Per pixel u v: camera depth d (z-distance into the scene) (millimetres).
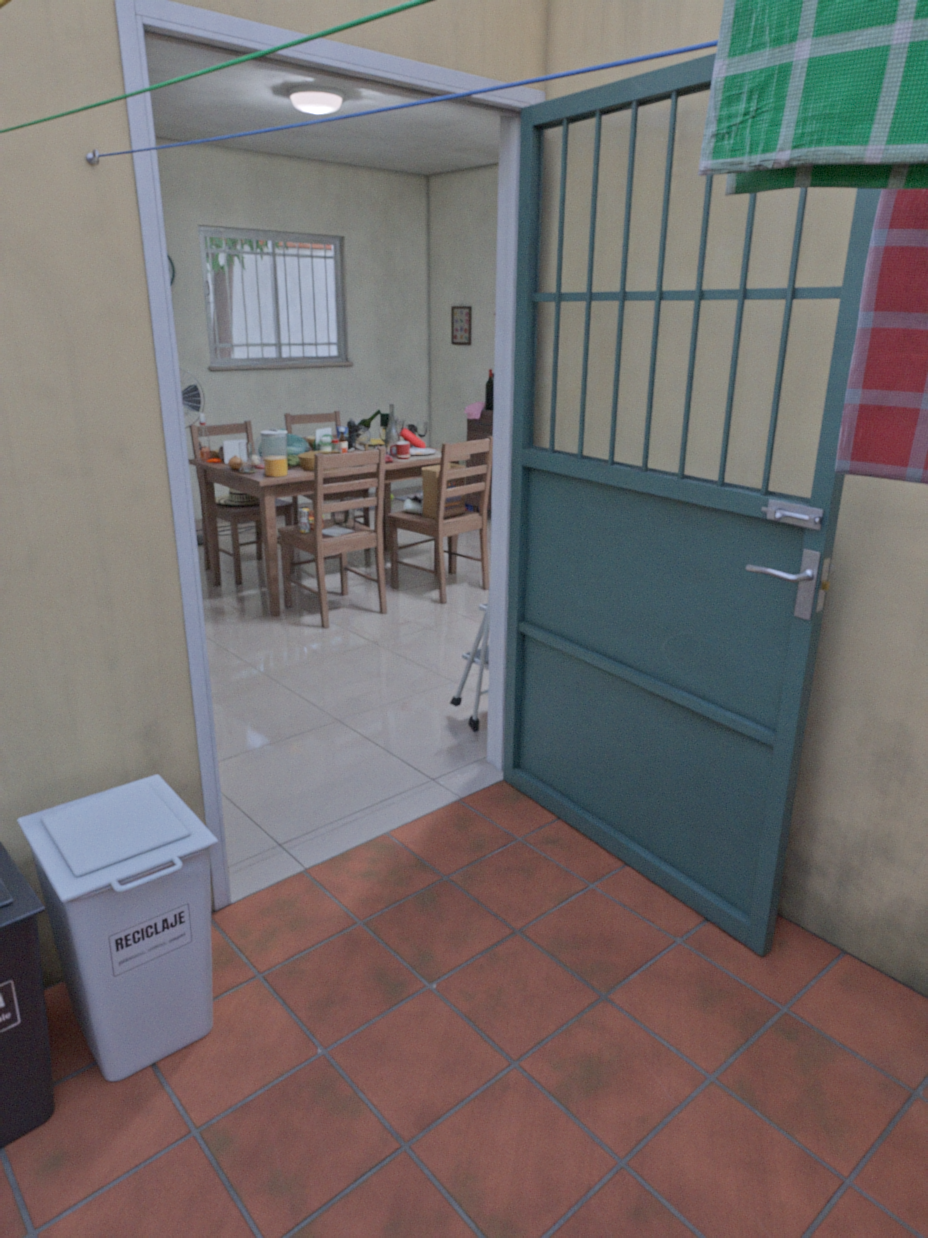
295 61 1932
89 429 1821
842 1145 1715
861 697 2049
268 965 2161
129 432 1877
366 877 2496
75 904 1642
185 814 1879
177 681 2105
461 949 2219
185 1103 1789
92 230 1730
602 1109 1782
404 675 3882
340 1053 1909
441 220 7013
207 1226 1553
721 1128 1745
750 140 453
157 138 5630
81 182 1696
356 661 4032
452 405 7394
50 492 1803
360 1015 2011
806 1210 1592
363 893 2428
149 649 2036
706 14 1989
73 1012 1996
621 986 2105
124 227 1766
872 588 1973
